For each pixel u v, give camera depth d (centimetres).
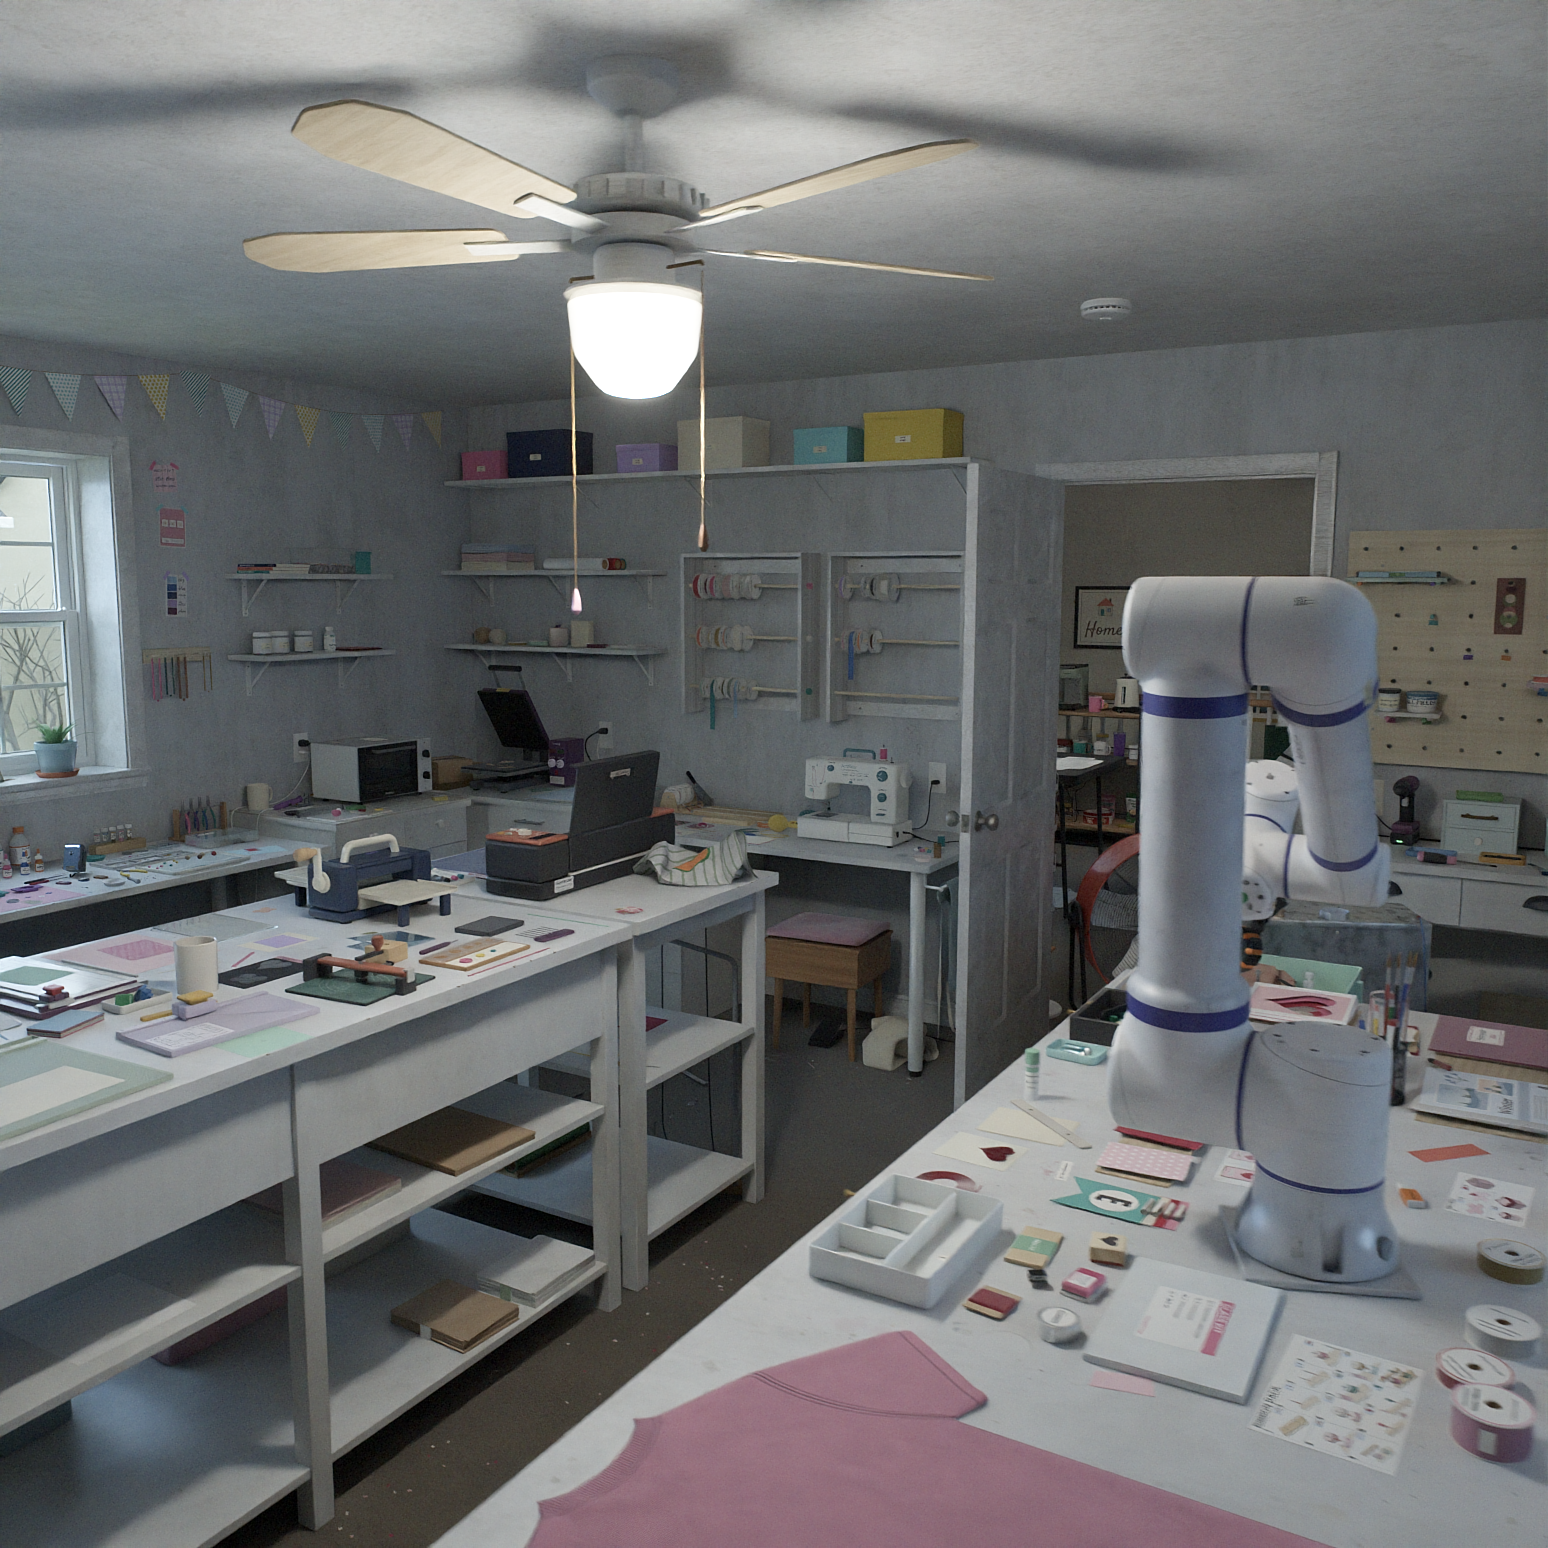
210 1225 251.5
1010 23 189.0
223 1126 221.4
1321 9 184.2
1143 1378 151.7
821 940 479.2
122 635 471.8
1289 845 209.1
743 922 363.2
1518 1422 137.2
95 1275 233.3
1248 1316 162.9
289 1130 233.1
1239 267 334.9
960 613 484.0
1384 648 425.7
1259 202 277.7
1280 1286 171.0
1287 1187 173.6
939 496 499.1
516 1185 355.3
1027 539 443.1
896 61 202.9
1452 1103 226.8
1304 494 927.8
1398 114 225.4
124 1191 206.8
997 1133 219.1
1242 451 443.9
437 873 353.4
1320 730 171.8
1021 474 433.6
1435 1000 430.9
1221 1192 198.2
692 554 538.5
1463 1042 258.6
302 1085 233.6
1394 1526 128.1
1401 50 198.3
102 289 363.4
